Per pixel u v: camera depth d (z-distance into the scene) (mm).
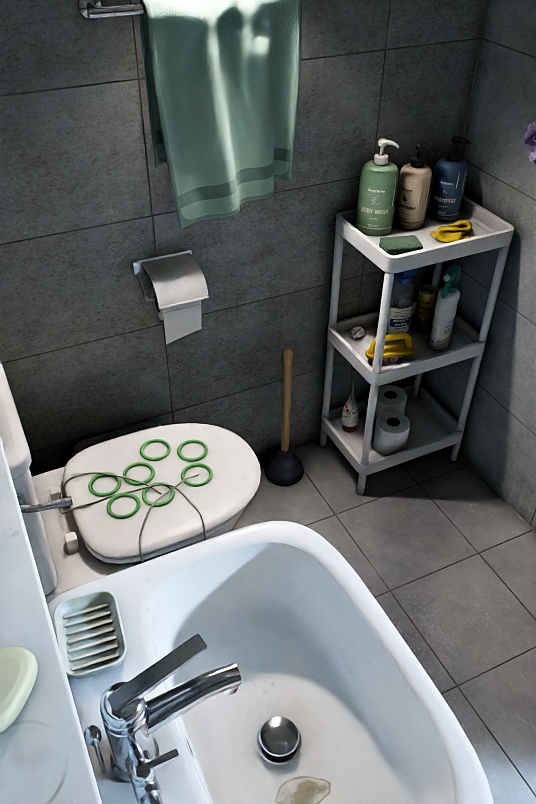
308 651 1056
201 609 1065
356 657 999
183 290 1675
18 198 1499
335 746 953
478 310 2059
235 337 1980
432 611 1889
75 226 1589
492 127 1812
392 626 943
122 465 1672
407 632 1840
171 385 1980
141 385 1934
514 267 1877
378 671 951
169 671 738
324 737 963
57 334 1729
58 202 1541
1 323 1648
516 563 2013
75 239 1607
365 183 1768
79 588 983
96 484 1624
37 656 703
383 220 1815
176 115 1458
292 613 1093
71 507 1580
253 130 1542
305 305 2024
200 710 986
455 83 1808
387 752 936
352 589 988
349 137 1764
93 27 1372
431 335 2040
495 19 1706
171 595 1020
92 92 1440
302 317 2046
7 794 604
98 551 1488
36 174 1486
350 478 2260
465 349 1999
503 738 1636
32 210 1526
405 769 910
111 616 944
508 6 1660
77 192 1546
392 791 904
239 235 1791
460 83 1814
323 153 1759
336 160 1787
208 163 1531
